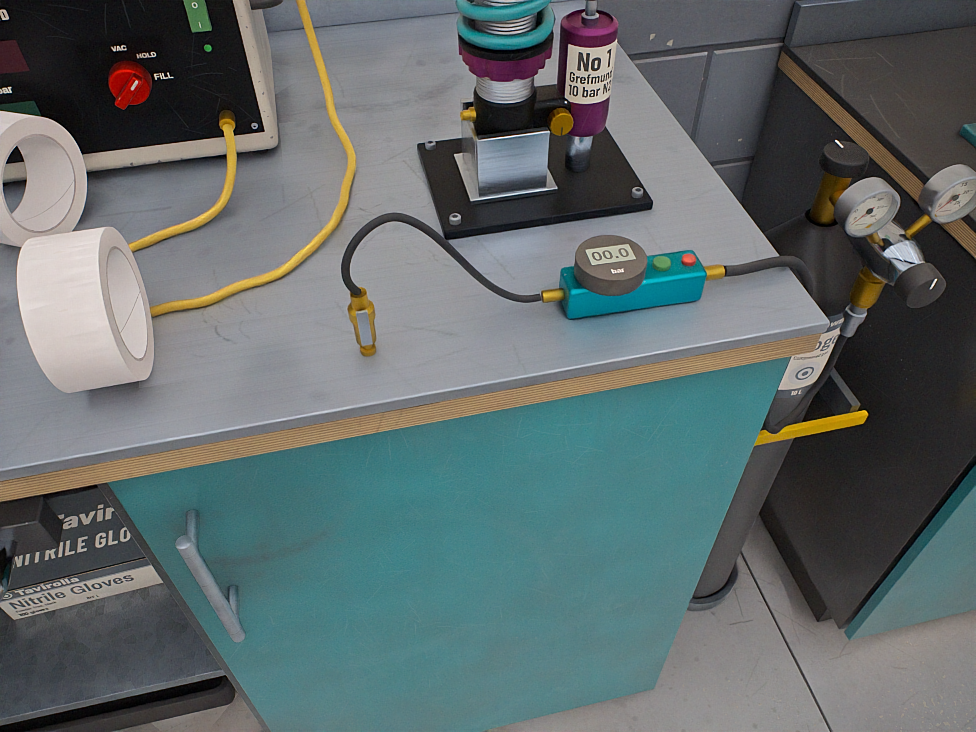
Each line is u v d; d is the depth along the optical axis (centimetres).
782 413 98.9
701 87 116.5
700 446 71.4
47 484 52.8
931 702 127.1
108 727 113.4
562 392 58.4
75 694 87.8
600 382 58.6
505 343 58.1
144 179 73.0
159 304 60.1
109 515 96.1
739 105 120.1
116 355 49.5
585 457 68.3
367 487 64.1
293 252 65.5
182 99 68.9
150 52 65.4
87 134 69.2
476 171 66.8
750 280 62.7
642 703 127.3
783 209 121.5
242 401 54.4
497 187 67.7
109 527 95.0
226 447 54.2
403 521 69.1
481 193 67.8
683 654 132.7
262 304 61.2
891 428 104.8
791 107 114.7
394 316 60.1
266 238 66.8
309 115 80.7
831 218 83.2
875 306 103.7
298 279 63.2
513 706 111.1
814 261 84.4
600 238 59.2
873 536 113.0
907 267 71.7
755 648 133.3
